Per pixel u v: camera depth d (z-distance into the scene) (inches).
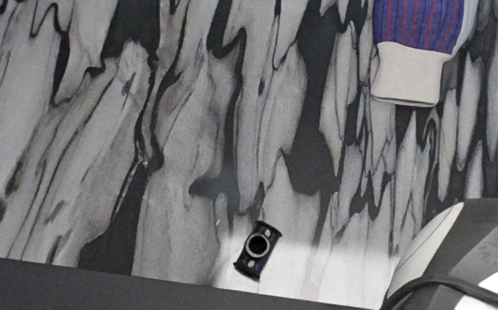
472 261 13.87
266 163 37.28
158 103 38.16
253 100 38.21
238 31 39.29
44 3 39.73
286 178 37.07
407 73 37.68
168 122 37.88
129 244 36.14
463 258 13.87
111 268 35.82
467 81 38.52
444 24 38.07
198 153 37.42
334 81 38.51
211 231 36.33
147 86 38.42
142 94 38.30
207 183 36.99
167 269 35.81
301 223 36.44
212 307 35.41
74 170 37.17
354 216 36.54
